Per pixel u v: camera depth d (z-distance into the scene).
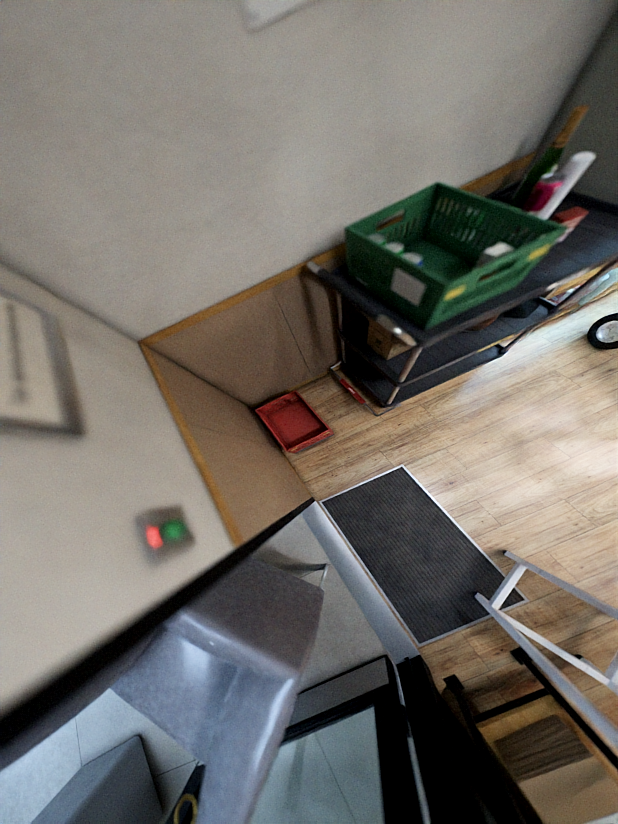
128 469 0.400
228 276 0.721
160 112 0.404
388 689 0.904
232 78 0.402
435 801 0.612
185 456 0.570
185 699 0.772
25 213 0.445
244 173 0.520
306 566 1.266
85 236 0.508
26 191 0.422
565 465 1.203
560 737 0.733
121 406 0.497
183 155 0.459
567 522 1.118
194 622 0.658
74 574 0.247
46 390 0.359
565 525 1.115
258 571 0.957
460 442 1.342
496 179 0.784
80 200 0.458
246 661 0.608
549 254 0.679
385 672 0.979
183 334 0.844
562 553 1.081
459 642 1.040
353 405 1.556
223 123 0.443
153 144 0.432
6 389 0.310
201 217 0.560
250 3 0.348
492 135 0.660
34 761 1.187
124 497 0.358
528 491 1.193
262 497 0.772
